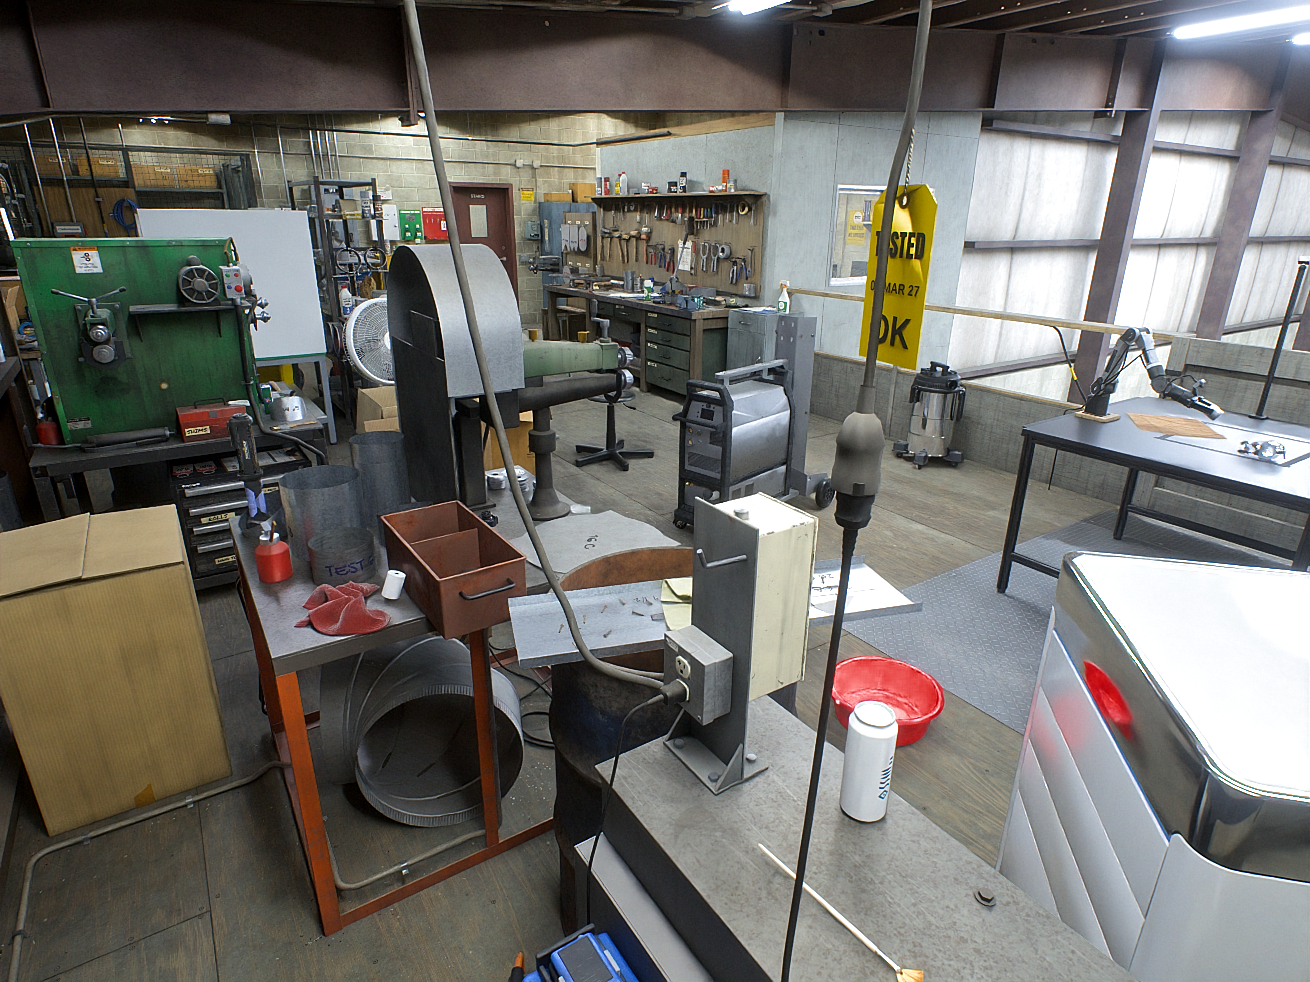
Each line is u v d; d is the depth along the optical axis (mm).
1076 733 1434
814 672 2903
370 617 1663
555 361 2147
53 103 3592
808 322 4176
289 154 9407
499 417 1196
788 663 1117
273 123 9216
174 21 3751
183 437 3126
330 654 1619
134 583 2032
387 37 4288
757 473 4124
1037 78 7578
